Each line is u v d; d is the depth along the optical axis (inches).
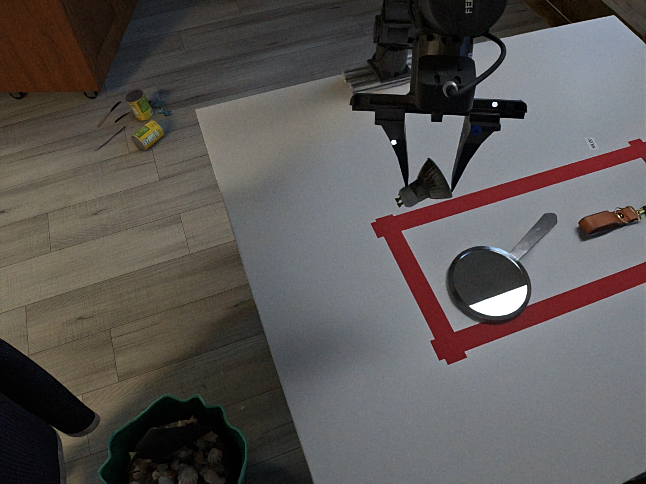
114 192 70.91
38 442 26.06
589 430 24.40
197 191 71.09
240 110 36.27
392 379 25.79
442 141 34.80
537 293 28.51
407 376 25.88
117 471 41.93
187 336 59.40
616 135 35.41
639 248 30.22
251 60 86.72
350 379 25.78
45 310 60.93
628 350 26.66
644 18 78.26
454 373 25.98
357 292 28.47
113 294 62.25
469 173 33.26
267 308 27.88
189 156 74.64
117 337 59.20
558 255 29.90
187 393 55.75
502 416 24.79
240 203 31.75
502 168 33.54
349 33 91.11
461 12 14.56
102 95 81.85
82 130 77.50
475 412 24.90
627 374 25.94
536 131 35.47
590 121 36.13
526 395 25.36
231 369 57.32
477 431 24.40
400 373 25.97
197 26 92.07
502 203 31.95
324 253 29.83
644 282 28.93
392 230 30.74
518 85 38.11
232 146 34.36
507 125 35.74
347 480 23.17
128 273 63.88
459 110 15.48
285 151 34.15
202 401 43.31
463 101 15.20
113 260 64.89
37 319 60.27
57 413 28.14
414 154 34.11
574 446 23.99
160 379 56.56
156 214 68.89
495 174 33.25
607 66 39.63
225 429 45.41
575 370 26.07
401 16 31.38
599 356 26.48
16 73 74.77
